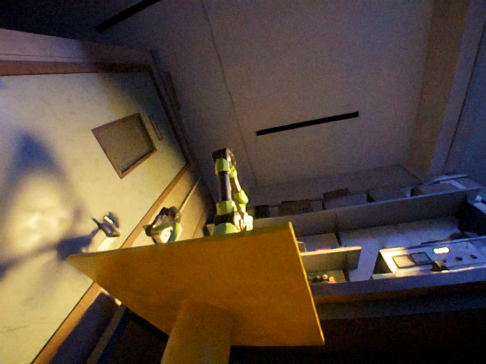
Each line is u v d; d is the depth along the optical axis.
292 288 0.275
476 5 1.071
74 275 0.636
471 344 0.660
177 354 0.267
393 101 1.791
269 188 2.466
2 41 0.510
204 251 0.247
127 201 0.964
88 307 0.660
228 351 0.304
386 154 2.106
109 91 0.932
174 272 0.290
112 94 0.950
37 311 0.505
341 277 1.227
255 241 0.224
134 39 1.758
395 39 1.508
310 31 1.577
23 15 1.694
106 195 0.842
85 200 0.735
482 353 0.657
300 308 0.311
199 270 0.276
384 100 1.800
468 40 1.182
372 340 0.696
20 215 0.513
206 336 0.292
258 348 0.883
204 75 1.897
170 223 0.680
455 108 1.443
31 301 0.497
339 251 1.164
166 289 0.330
